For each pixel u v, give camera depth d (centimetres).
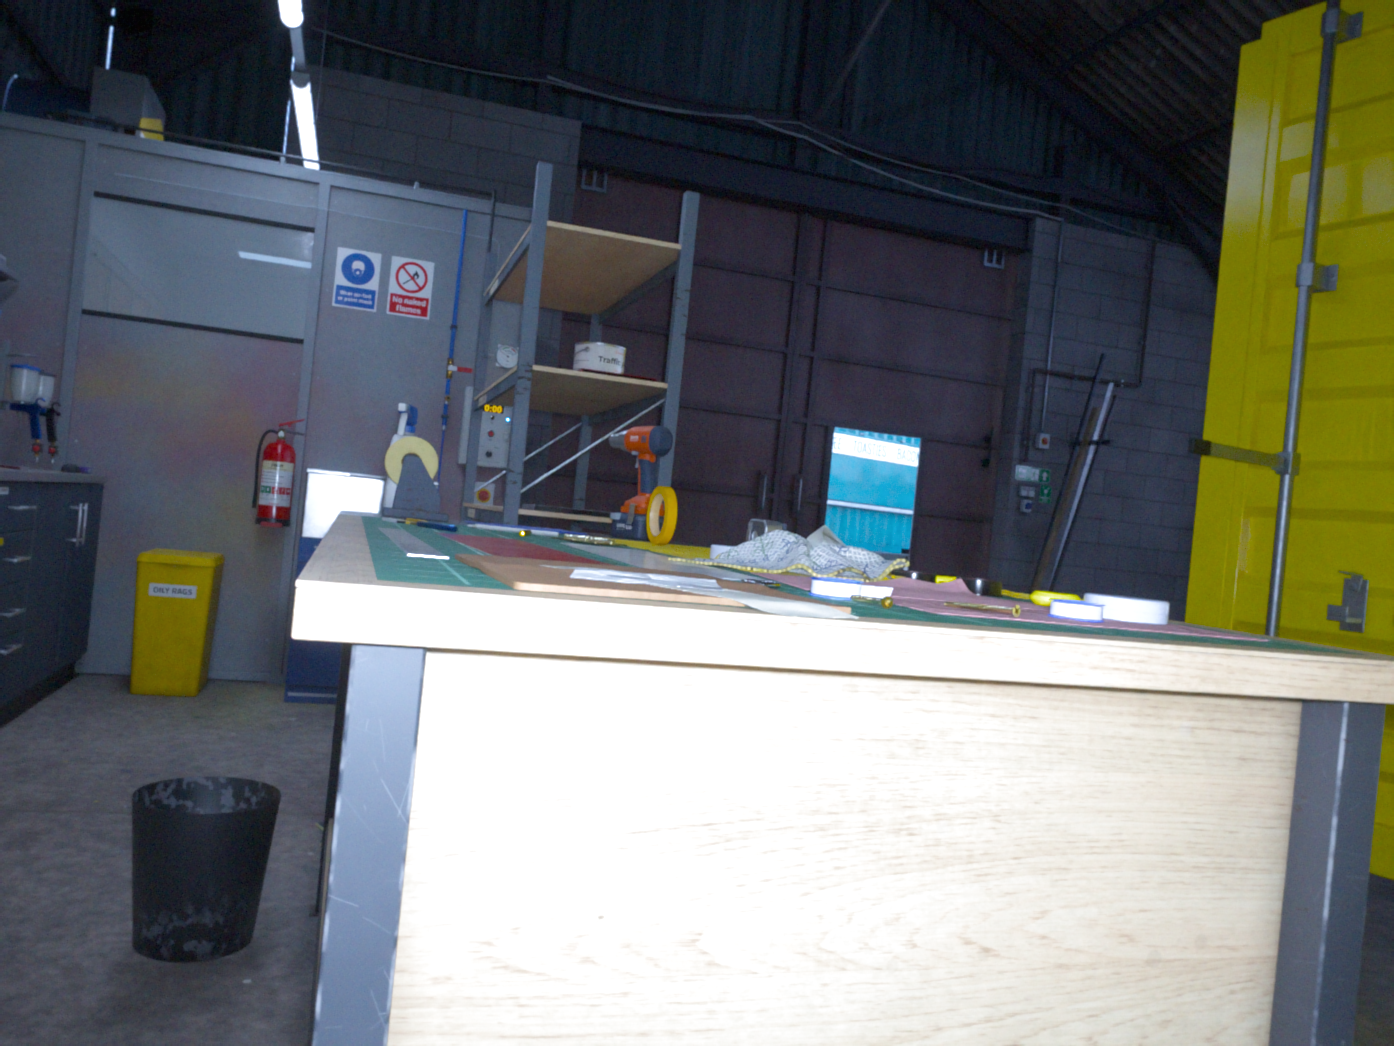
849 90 915.5
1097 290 976.9
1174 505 1008.7
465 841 64.5
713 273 902.6
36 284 476.4
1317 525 286.0
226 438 501.2
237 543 503.9
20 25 551.3
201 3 743.0
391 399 522.8
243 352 502.4
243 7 751.0
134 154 486.6
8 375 474.2
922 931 74.0
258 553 506.7
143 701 440.3
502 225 536.4
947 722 74.1
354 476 466.6
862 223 928.0
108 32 748.1
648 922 68.1
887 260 950.2
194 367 496.4
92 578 476.5
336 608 55.0
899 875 73.3
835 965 72.1
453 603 56.8
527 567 75.6
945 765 74.1
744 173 884.3
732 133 896.2
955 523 977.8
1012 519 956.8
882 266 948.9
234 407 501.9
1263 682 73.0
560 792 66.2
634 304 883.1
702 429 903.4
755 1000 70.4
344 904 58.4
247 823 212.5
